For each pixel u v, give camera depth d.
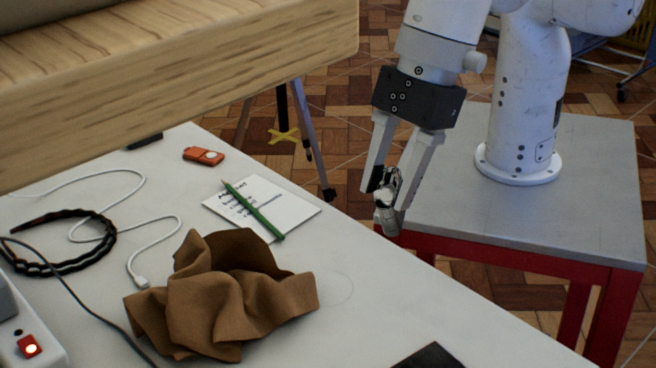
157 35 0.111
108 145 0.111
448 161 0.970
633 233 0.816
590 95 2.836
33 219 0.875
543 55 0.821
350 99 2.863
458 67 0.604
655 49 2.507
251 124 2.692
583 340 1.670
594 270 0.800
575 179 0.921
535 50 0.819
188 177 0.979
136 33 0.111
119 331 0.719
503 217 0.851
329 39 0.137
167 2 0.125
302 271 0.795
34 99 0.099
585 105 2.758
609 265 0.787
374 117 0.660
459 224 0.841
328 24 0.135
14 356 0.648
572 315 1.269
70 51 0.105
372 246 0.831
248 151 2.509
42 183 0.975
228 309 0.672
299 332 0.711
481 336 0.699
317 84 3.001
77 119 0.105
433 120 0.609
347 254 0.819
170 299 0.672
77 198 0.939
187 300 0.671
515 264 0.834
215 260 0.756
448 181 0.925
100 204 0.925
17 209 0.920
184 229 0.871
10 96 0.096
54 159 0.105
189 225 0.878
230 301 0.676
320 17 0.133
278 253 0.824
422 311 0.733
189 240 0.721
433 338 0.699
